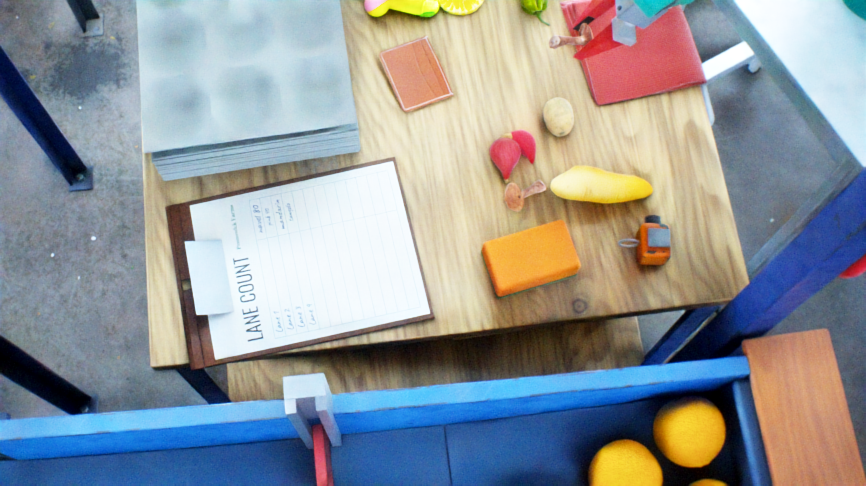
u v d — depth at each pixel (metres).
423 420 1.201
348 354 1.896
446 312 1.357
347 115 1.333
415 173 1.431
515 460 1.217
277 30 1.390
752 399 1.156
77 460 1.215
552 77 1.467
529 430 1.229
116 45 2.517
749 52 2.228
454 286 1.368
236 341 1.360
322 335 1.354
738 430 1.159
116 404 2.196
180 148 1.368
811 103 1.486
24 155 2.428
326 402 1.007
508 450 1.222
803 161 2.272
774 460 1.117
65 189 2.388
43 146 2.192
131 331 2.253
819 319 2.142
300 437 1.230
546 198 1.403
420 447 1.229
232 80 1.375
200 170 1.412
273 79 1.361
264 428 1.151
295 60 1.368
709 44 2.395
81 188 2.380
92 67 2.500
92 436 1.108
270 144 1.366
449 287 1.368
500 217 1.398
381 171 1.431
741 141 2.301
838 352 2.113
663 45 1.456
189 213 1.431
